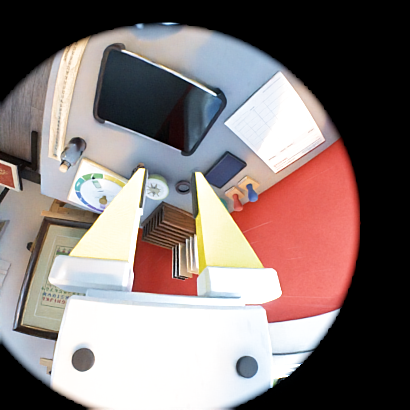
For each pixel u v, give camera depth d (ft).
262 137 1.179
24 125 3.708
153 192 1.560
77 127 1.216
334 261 0.977
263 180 1.540
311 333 0.908
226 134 1.211
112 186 1.644
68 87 0.967
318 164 1.252
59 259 0.223
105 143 1.326
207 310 0.165
